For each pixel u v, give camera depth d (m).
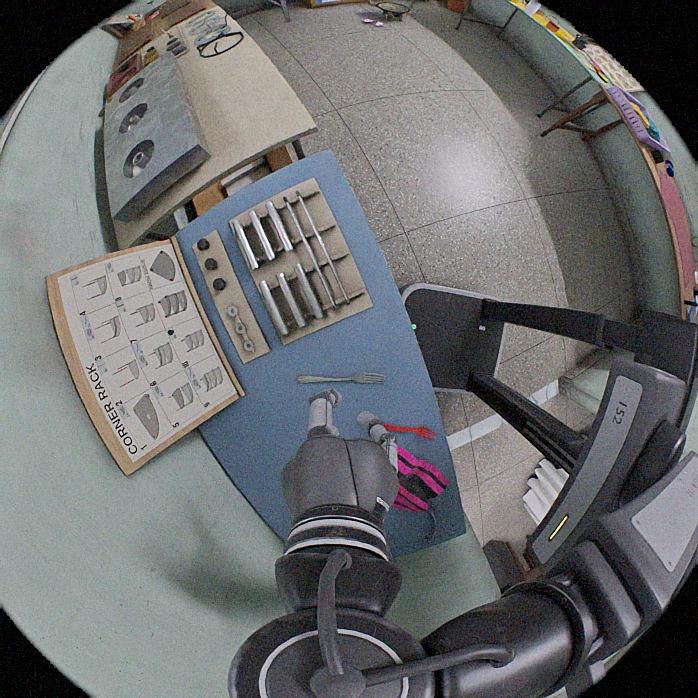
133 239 0.496
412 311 1.013
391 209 1.121
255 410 0.615
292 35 0.696
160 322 0.461
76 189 0.330
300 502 0.138
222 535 0.548
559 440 0.482
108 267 0.368
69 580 0.123
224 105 0.388
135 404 0.393
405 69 0.806
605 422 0.187
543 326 0.600
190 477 0.555
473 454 1.472
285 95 0.383
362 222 0.487
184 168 0.407
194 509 0.511
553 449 0.498
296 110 0.400
